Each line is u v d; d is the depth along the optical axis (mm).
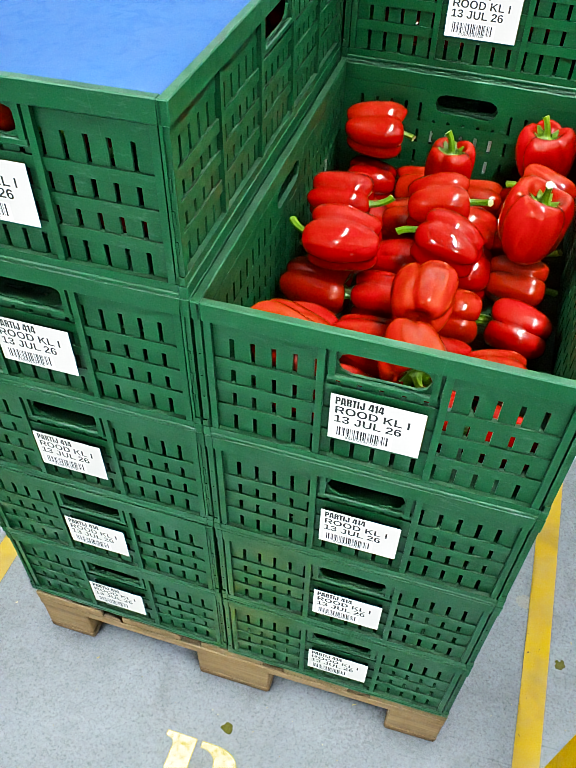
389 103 1097
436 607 1017
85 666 1465
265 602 1163
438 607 1016
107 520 1127
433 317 818
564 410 689
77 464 1016
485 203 972
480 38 1041
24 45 715
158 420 890
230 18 764
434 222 906
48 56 697
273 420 830
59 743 1363
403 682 1216
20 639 1500
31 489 1134
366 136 1097
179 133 633
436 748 1366
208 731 1383
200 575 1160
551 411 695
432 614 1029
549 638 1514
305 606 1122
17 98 619
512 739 1378
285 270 1049
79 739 1369
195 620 1305
